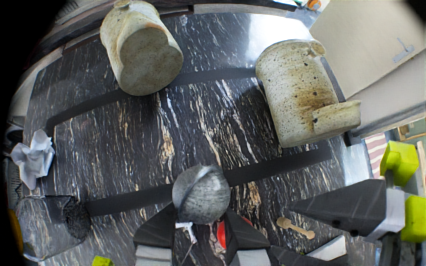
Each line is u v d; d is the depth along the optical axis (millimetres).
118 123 271
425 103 153
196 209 108
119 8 150
